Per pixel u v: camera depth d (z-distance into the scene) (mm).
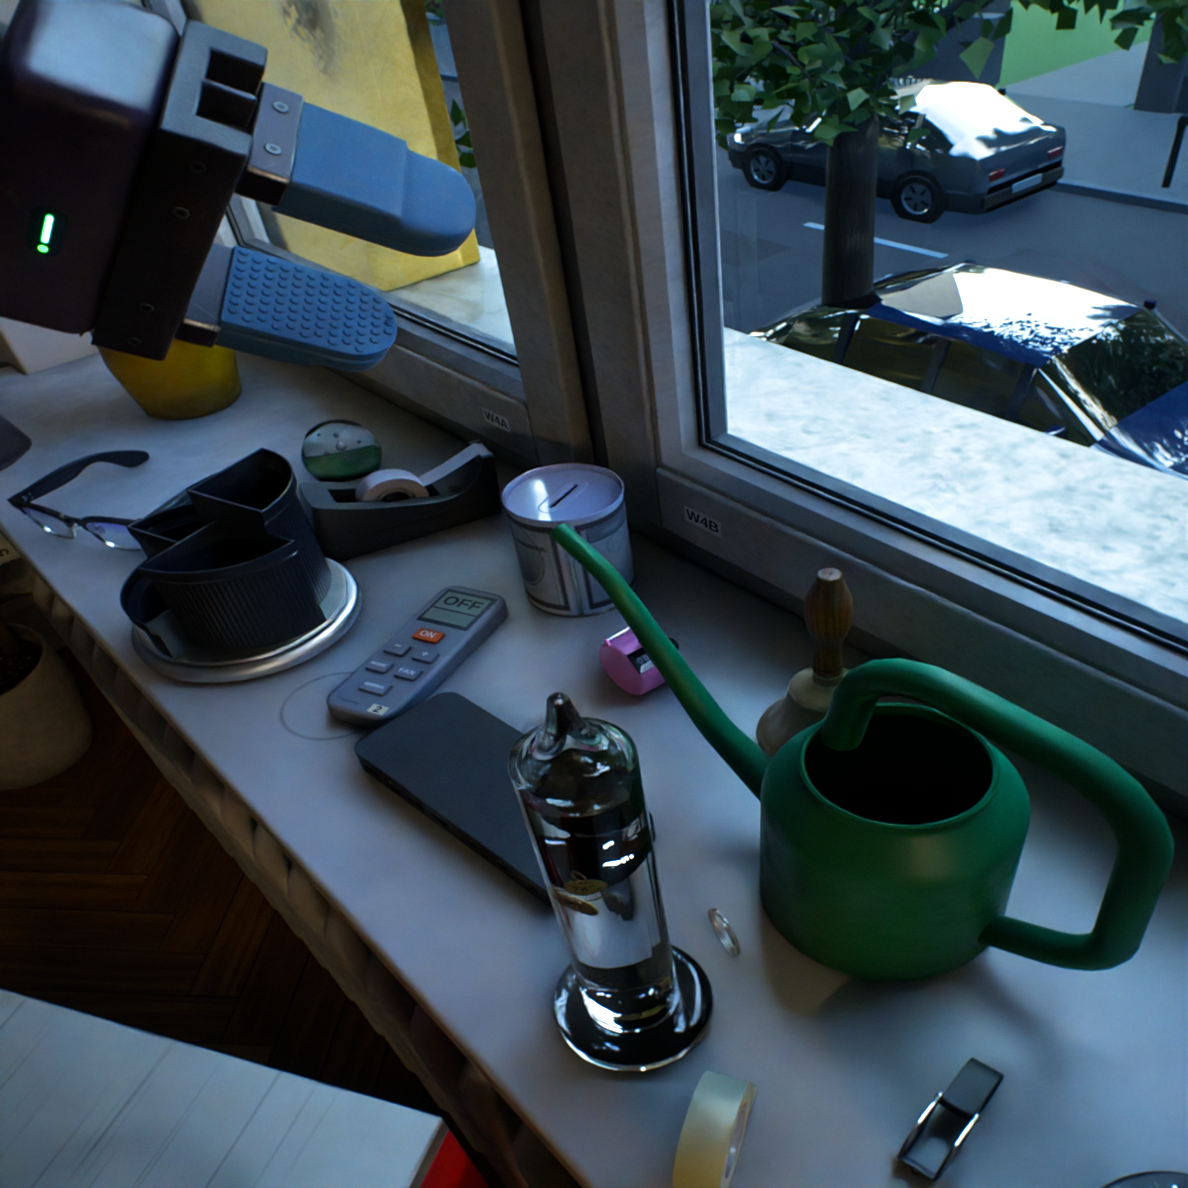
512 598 834
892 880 478
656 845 631
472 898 612
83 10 257
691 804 653
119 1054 529
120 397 1188
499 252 761
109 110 248
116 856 1657
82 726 1819
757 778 595
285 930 1522
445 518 908
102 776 1800
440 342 960
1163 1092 493
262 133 277
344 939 824
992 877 490
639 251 653
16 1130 502
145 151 259
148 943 1524
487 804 641
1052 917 570
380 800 678
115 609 867
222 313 325
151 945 1521
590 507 754
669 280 671
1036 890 584
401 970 579
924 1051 518
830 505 699
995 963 552
